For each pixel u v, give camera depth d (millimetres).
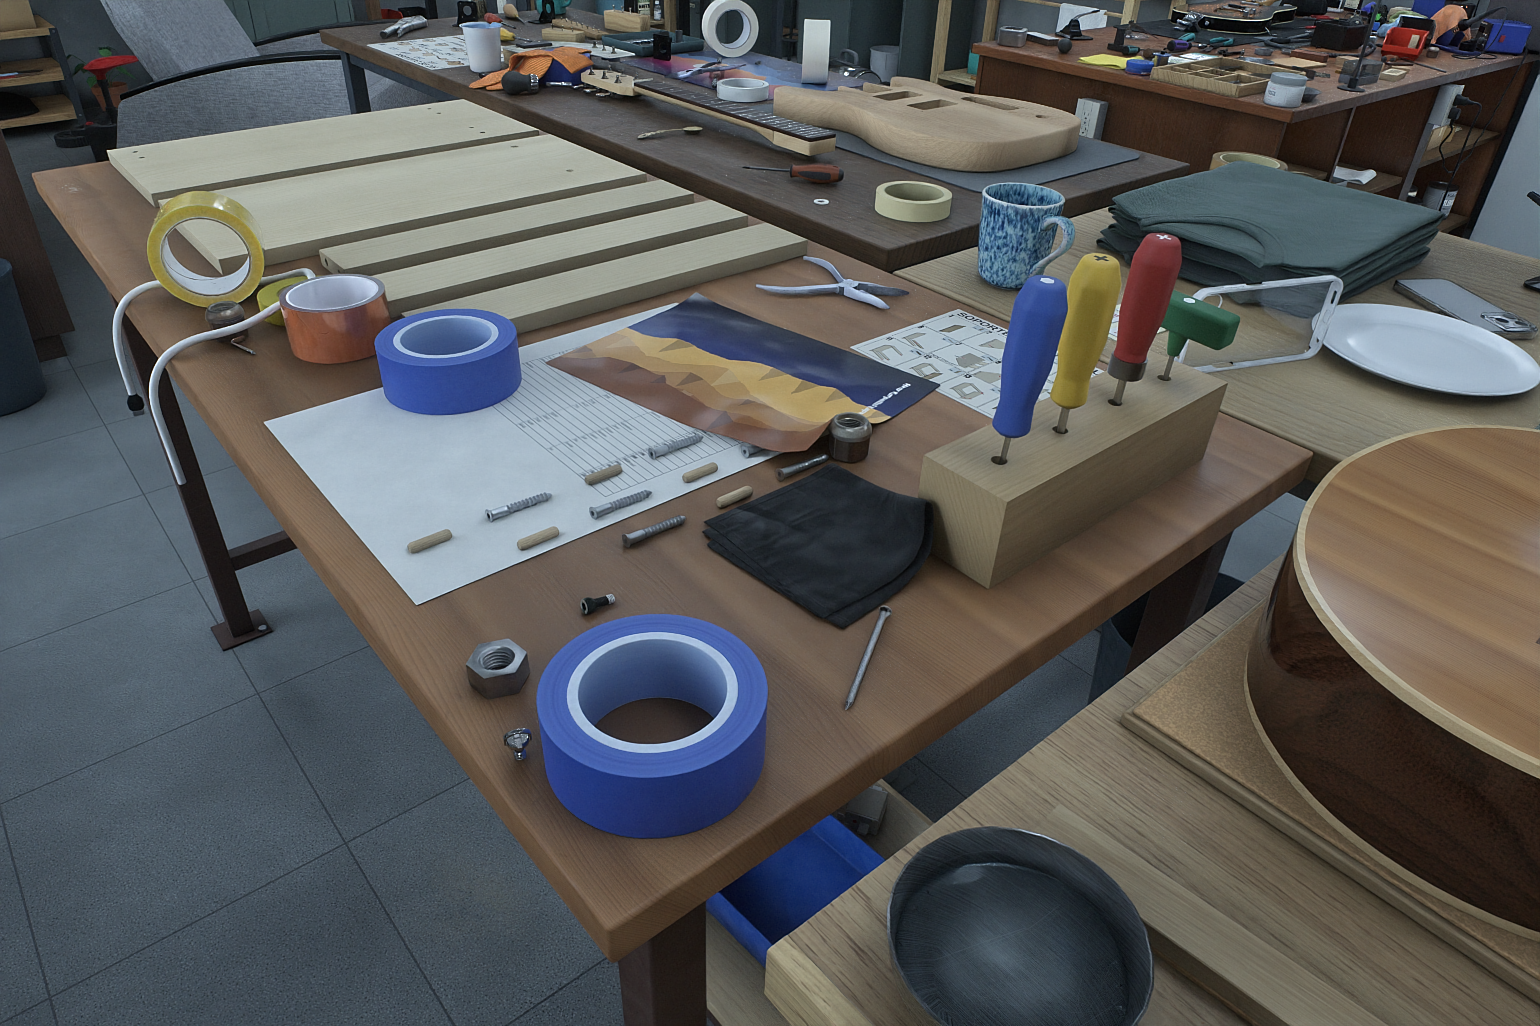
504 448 788
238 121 3435
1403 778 451
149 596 1929
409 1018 1263
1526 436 638
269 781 1569
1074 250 1213
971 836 446
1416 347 981
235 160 1371
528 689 572
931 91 1723
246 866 1439
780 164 1484
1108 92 2736
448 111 1630
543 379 887
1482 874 438
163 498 2207
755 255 1118
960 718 595
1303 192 1265
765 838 504
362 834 1493
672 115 1720
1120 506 742
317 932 1357
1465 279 1184
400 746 1639
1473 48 3215
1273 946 450
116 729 1645
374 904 1397
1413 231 1166
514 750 527
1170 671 600
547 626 617
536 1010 1279
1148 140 2697
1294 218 1161
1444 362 954
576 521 709
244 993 1281
